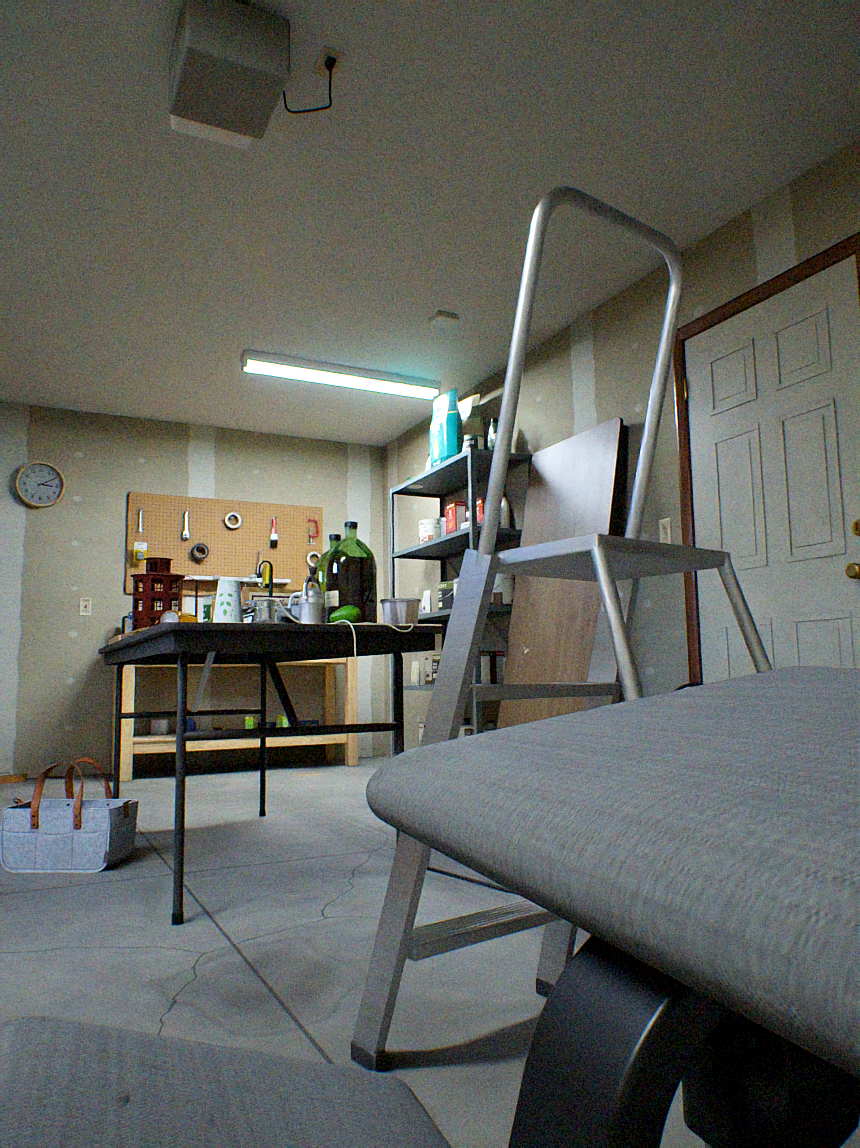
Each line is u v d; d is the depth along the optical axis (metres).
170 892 2.359
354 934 1.946
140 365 4.849
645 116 2.751
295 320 4.274
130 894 2.344
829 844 0.215
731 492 3.330
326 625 2.138
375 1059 1.258
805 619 2.992
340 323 4.319
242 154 2.916
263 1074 0.419
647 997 0.273
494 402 5.062
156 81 2.554
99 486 5.644
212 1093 0.380
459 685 1.211
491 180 3.092
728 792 0.277
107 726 5.495
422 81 2.572
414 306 4.134
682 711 0.459
